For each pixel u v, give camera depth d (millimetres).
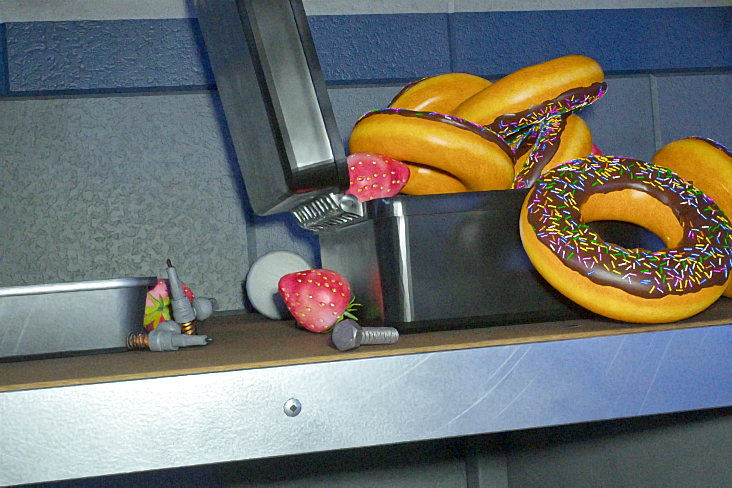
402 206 554
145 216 1039
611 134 1147
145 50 1045
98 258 1028
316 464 1065
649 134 1157
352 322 476
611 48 1151
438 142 620
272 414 454
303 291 606
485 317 566
